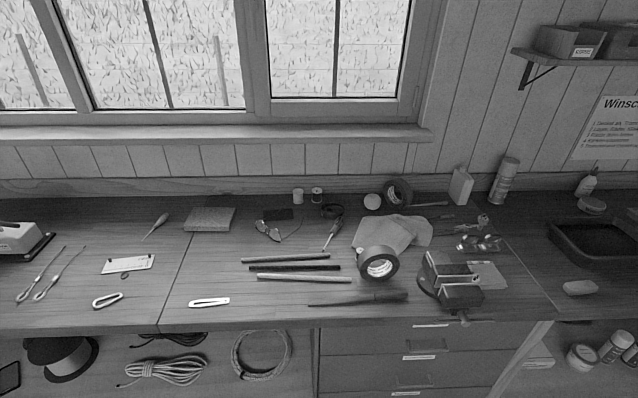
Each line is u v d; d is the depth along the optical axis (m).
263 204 1.339
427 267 0.990
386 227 1.184
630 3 1.055
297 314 0.906
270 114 1.243
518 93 1.212
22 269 1.032
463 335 1.012
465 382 1.192
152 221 1.239
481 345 1.050
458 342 1.034
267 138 1.187
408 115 1.267
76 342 1.417
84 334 0.887
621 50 0.930
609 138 1.329
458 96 1.209
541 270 1.052
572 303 0.946
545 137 1.324
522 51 1.060
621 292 0.981
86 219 1.245
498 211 1.316
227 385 1.425
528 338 1.079
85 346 1.489
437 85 1.182
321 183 1.378
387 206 1.337
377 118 1.292
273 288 0.980
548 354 1.493
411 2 1.078
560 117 1.275
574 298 0.961
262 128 1.252
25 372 1.462
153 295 0.954
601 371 1.493
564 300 0.955
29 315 0.894
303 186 1.383
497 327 0.994
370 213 1.296
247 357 1.530
